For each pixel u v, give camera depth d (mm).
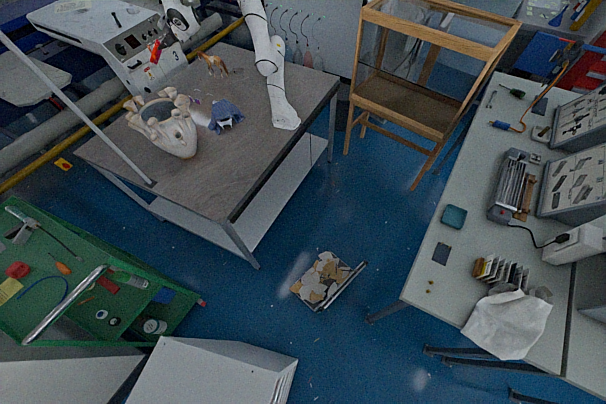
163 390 705
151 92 1708
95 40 1437
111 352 1278
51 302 870
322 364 1564
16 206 1056
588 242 787
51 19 1553
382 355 1586
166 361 739
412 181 2233
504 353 748
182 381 715
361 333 1647
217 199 1175
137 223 2042
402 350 1599
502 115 1312
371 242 1956
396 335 1641
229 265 1871
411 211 2087
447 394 1488
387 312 1242
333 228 2015
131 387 1493
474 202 1058
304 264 1873
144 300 1220
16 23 1778
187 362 738
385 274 1835
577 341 806
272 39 1073
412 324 1672
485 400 1473
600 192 874
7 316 848
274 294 1769
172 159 1292
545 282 897
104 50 1451
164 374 724
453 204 1054
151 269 1674
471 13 1328
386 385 1510
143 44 1553
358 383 1516
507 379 1522
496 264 856
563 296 873
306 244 1950
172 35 1170
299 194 2172
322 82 1591
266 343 1621
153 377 720
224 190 1199
